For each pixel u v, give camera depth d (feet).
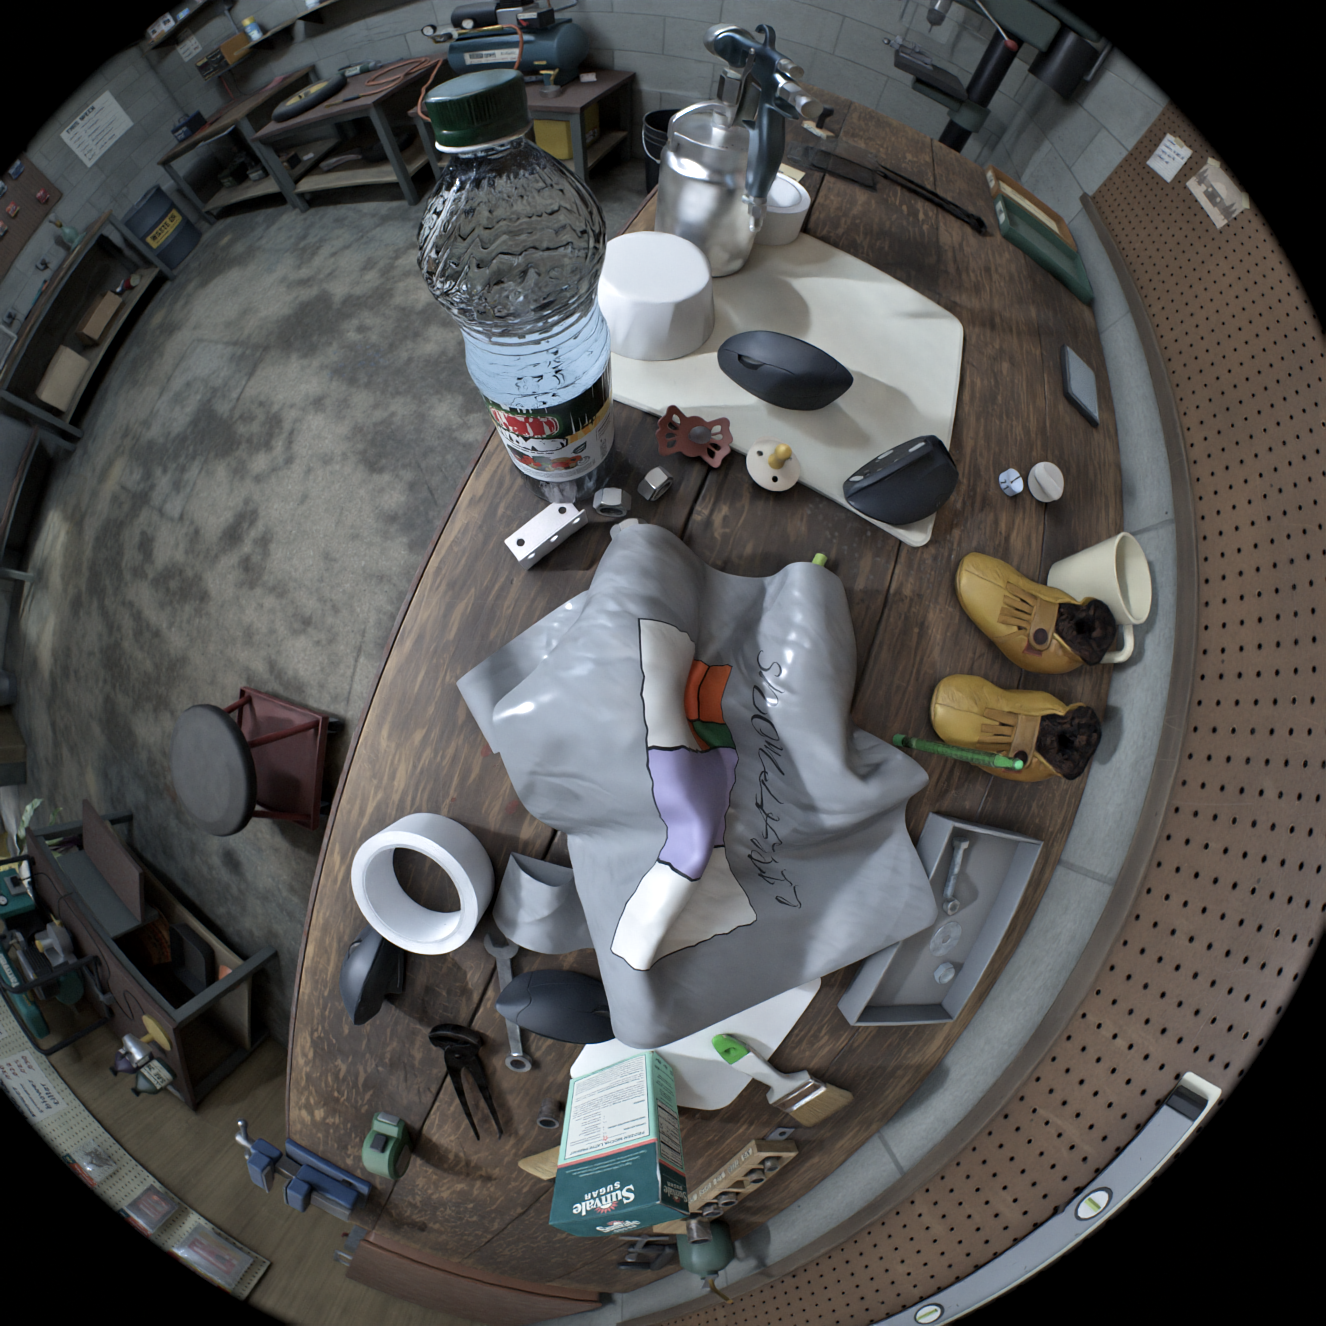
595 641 0.843
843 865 1.042
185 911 3.305
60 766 3.987
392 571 4.173
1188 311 0.531
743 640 1.038
